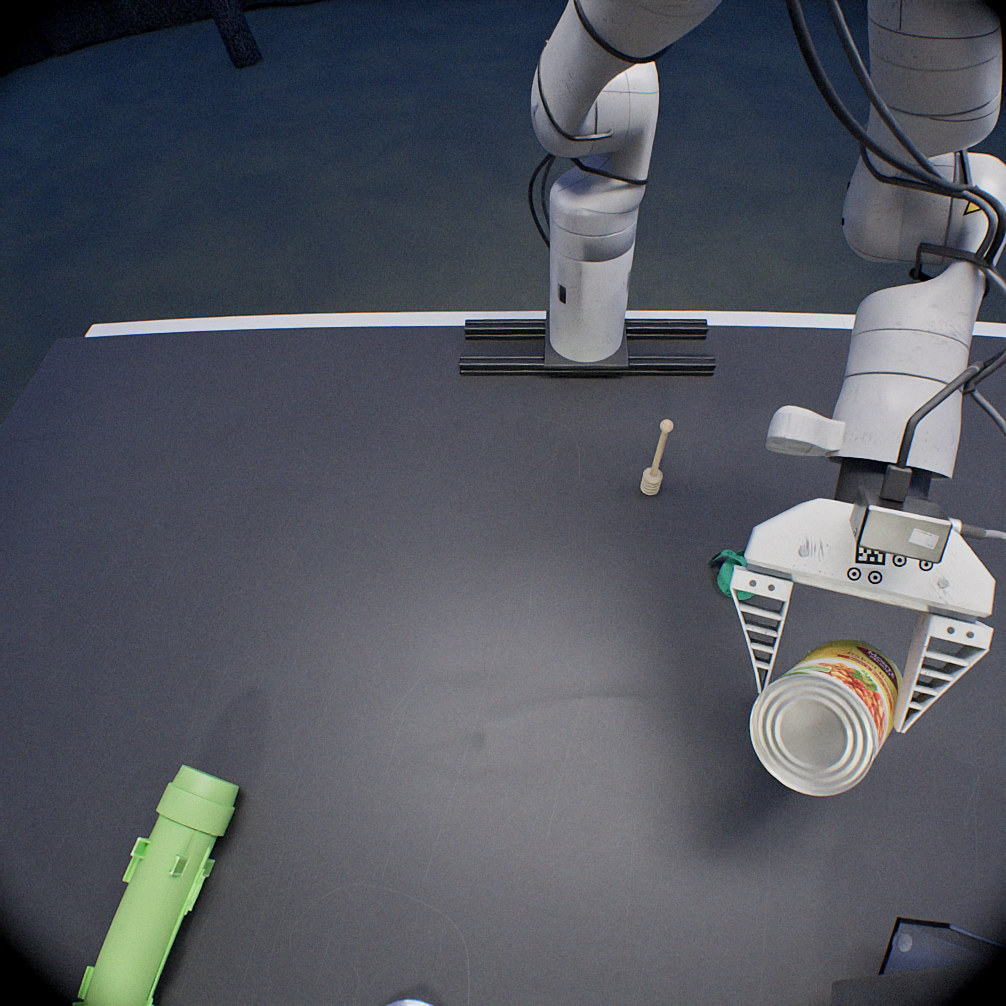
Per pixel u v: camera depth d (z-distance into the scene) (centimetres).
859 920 40.8
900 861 42.8
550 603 57.5
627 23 34.1
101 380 79.9
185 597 60.0
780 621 36.5
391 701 53.0
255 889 44.6
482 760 49.8
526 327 77.3
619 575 58.8
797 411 33.6
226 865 45.7
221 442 71.7
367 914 43.5
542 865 45.0
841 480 35.7
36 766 50.4
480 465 67.5
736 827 45.6
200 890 44.6
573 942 41.8
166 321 86.7
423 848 46.1
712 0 31.4
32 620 59.2
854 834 44.4
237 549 63.0
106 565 62.6
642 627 55.7
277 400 75.2
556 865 44.9
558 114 47.1
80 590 61.0
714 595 57.0
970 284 31.0
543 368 74.3
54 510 67.4
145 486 68.6
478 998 39.9
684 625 55.5
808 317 79.1
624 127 49.4
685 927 41.8
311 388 76.0
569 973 40.6
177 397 76.7
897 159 26.5
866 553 33.6
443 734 51.2
